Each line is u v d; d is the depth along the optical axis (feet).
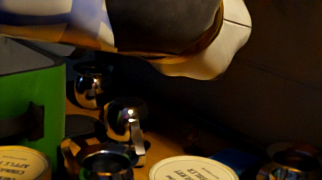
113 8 0.819
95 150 2.407
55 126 2.495
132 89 3.913
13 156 2.092
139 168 2.784
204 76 1.353
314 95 2.734
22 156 2.097
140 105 2.888
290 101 2.855
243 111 3.123
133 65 3.852
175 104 3.582
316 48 2.675
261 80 2.979
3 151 2.126
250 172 2.818
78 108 3.489
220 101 3.251
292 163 2.606
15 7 0.746
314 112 2.752
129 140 2.880
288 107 2.872
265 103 2.987
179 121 3.393
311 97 2.750
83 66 3.534
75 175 2.675
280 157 2.578
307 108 2.780
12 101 2.300
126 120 2.840
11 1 0.739
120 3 0.813
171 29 0.834
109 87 3.445
